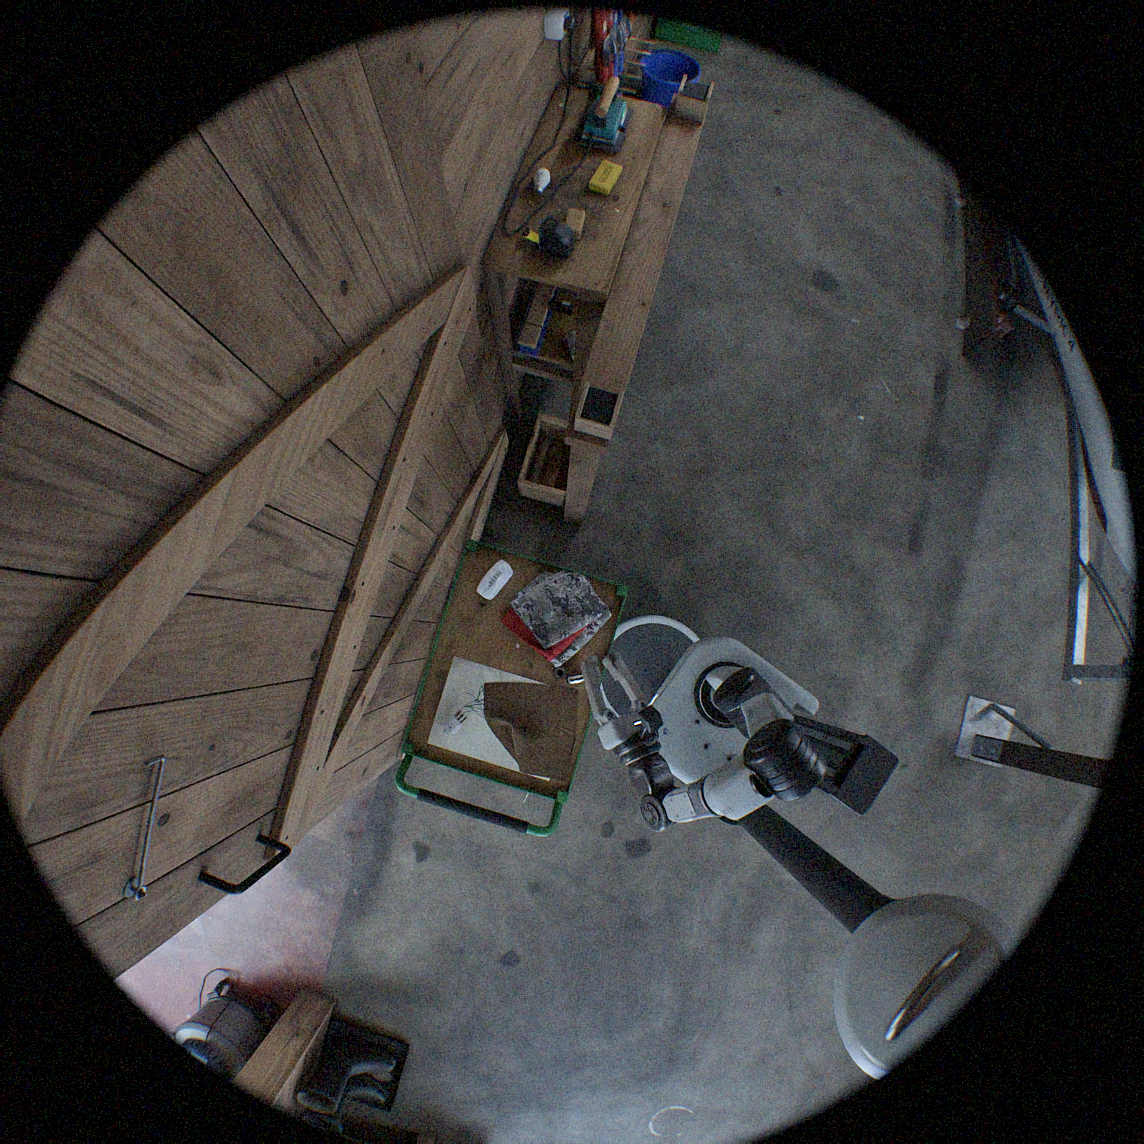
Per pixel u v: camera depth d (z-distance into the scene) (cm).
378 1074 182.1
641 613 199.1
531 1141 179.4
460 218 96.4
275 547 65.5
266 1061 141.3
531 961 187.4
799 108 221.7
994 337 189.1
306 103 41.7
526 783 115.8
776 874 190.0
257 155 39.5
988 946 22.6
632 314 117.5
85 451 34.4
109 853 46.4
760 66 224.9
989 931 23.3
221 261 41.2
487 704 117.2
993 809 191.3
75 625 36.3
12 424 27.1
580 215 114.6
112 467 37.4
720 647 89.4
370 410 80.2
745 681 74.8
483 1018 185.2
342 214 55.6
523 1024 184.9
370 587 96.9
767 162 217.7
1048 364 209.1
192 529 46.8
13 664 31.8
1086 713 194.3
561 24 93.5
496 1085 182.3
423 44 59.0
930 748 193.9
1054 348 210.1
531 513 202.7
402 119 58.8
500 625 118.9
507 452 203.0
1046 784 191.8
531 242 116.9
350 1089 170.5
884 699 195.8
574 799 193.0
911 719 195.0
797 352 208.6
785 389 207.1
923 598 199.3
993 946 22.4
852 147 219.5
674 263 212.3
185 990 185.1
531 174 118.8
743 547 201.3
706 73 223.6
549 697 117.3
